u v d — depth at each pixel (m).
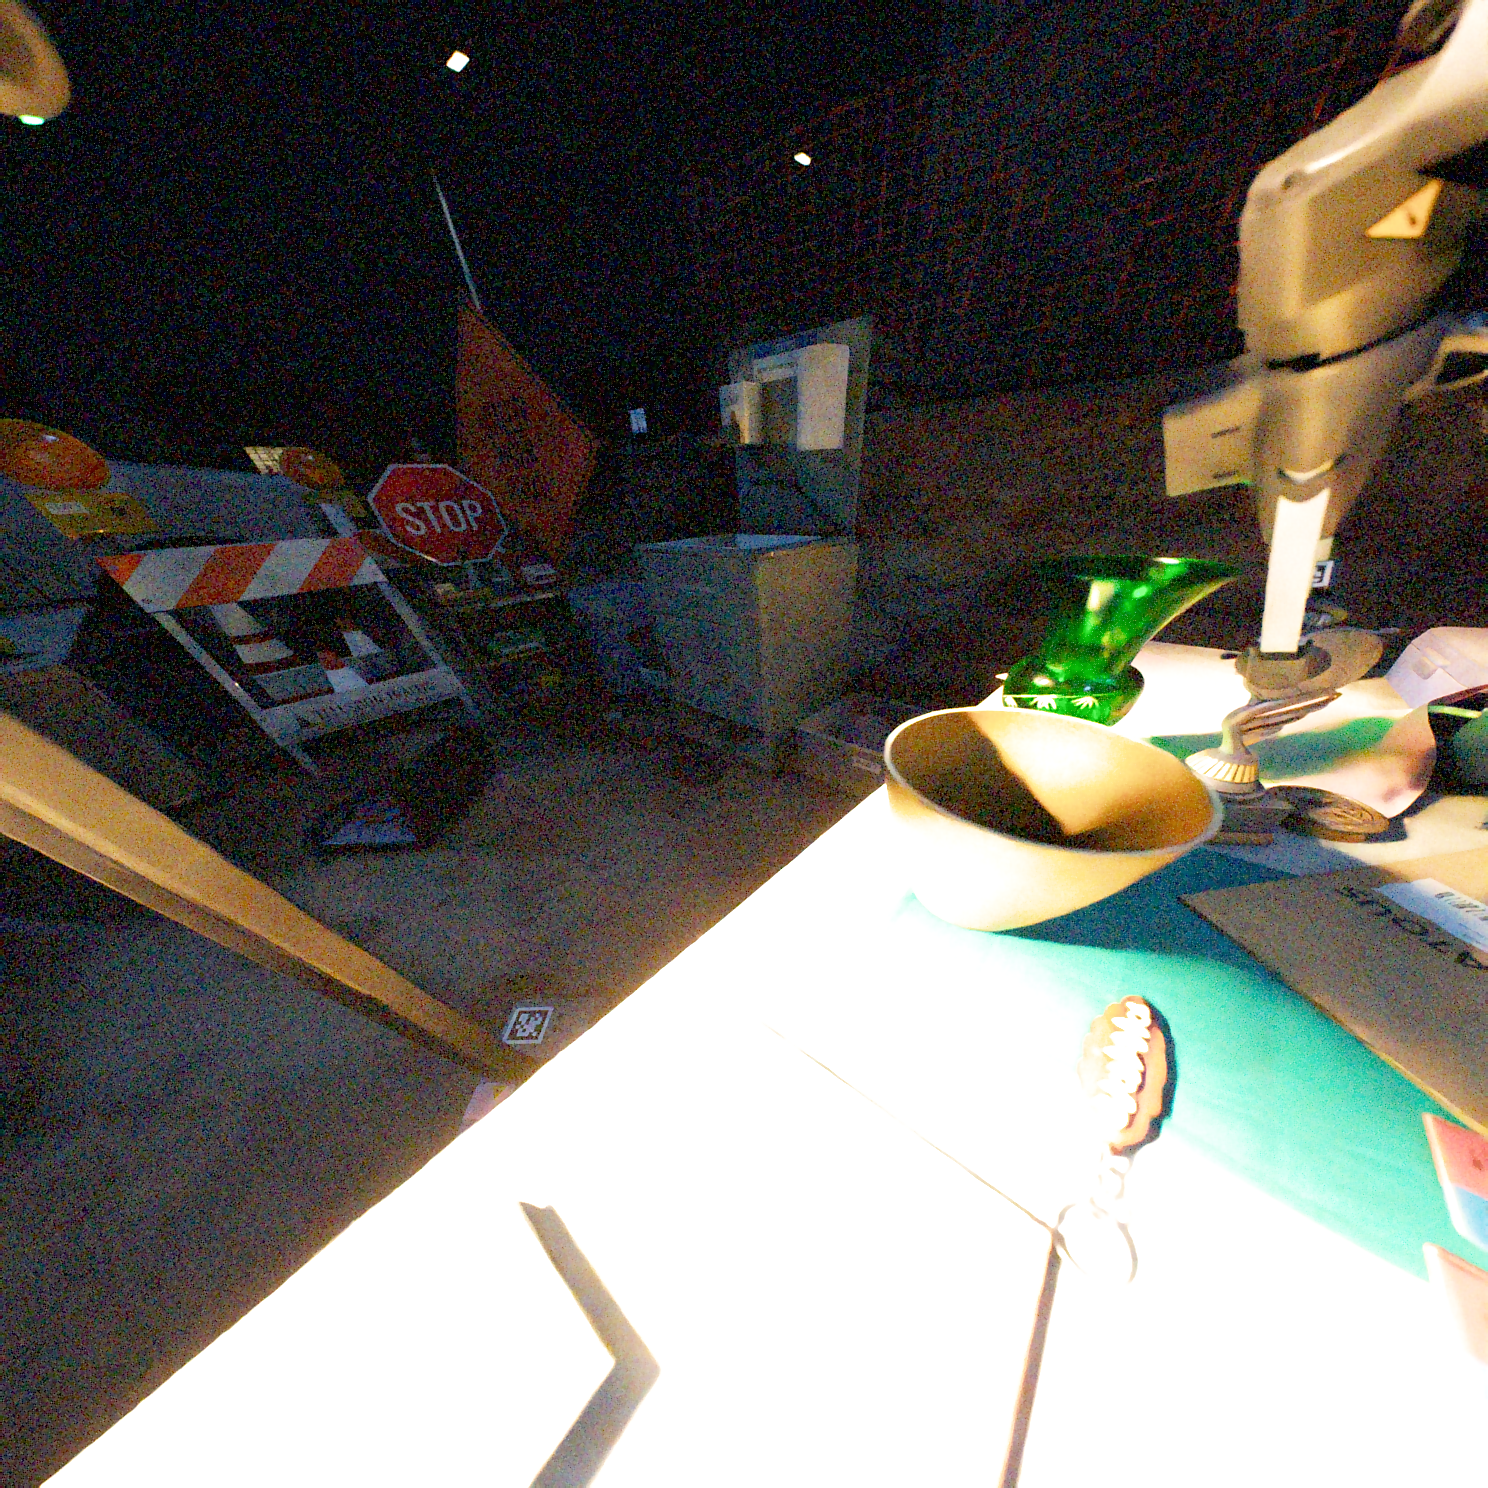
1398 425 0.172
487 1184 0.200
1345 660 0.289
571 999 0.766
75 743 1.218
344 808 1.483
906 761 0.303
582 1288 0.173
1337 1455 0.138
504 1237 0.176
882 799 0.432
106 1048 0.848
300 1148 0.704
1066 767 0.297
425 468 1.774
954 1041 0.244
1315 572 0.276
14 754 0.235
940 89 1.760
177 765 1.374
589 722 1.981
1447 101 0.105
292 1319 0.169
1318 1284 0.167
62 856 0.267
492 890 1.153
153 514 2.466
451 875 1.206
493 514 2.003
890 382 1.755
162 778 1.363
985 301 1.988
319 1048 0.833
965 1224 0.180
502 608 2.169
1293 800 0.387
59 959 1.022
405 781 1.130
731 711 1.471
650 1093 0.228
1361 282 0.140
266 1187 0.665
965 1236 0.177
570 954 0.984
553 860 1.241
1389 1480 0.134
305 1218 0.635
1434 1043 0.230
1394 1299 0.163
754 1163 0.199
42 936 1.080
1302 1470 0.136
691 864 1.208
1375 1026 0.238
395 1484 0.133
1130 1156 0.200
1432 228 0.131
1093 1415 0.146
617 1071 0.237
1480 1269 0.168
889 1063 0.236
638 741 1.815
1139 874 0.197
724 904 1.087
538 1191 0.198
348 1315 0.161
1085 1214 0.185
